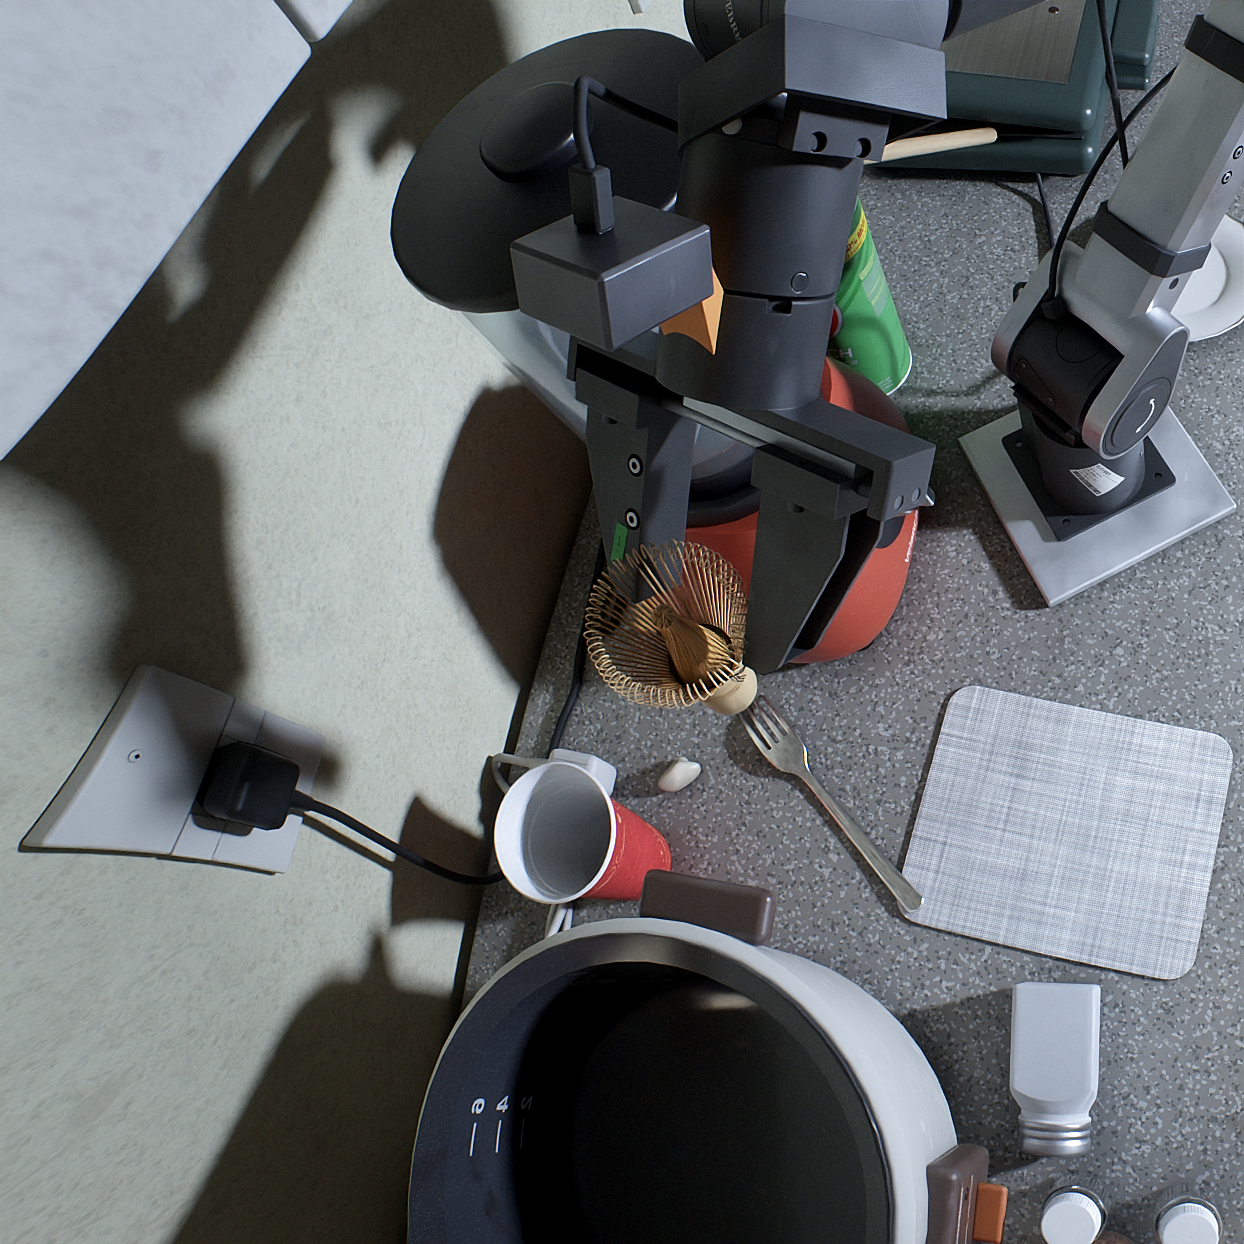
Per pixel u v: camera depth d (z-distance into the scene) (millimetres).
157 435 353
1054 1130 507
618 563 369
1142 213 554
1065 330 595
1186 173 536
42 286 101
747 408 322
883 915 597
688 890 460
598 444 359
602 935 424
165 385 355
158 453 354
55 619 319
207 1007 381
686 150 302
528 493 663
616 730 644
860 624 635
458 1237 366
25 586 309
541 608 686
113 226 107
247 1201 404
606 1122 478
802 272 315
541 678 658
